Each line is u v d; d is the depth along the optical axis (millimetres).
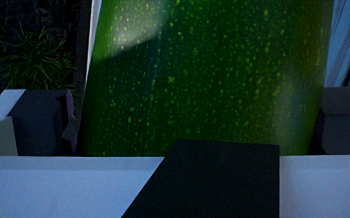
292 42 85
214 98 86
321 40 93
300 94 91
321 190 60
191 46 84
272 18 83
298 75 89
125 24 90
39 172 65
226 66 84
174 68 86
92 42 424
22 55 1348
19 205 59
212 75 85
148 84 89
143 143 92
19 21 1284
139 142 93
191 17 83
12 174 65
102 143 100
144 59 88
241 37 83
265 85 87
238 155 66
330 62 392
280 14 83
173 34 84
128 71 91
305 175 63
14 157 71
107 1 96
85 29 1265
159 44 86
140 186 62
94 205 59
